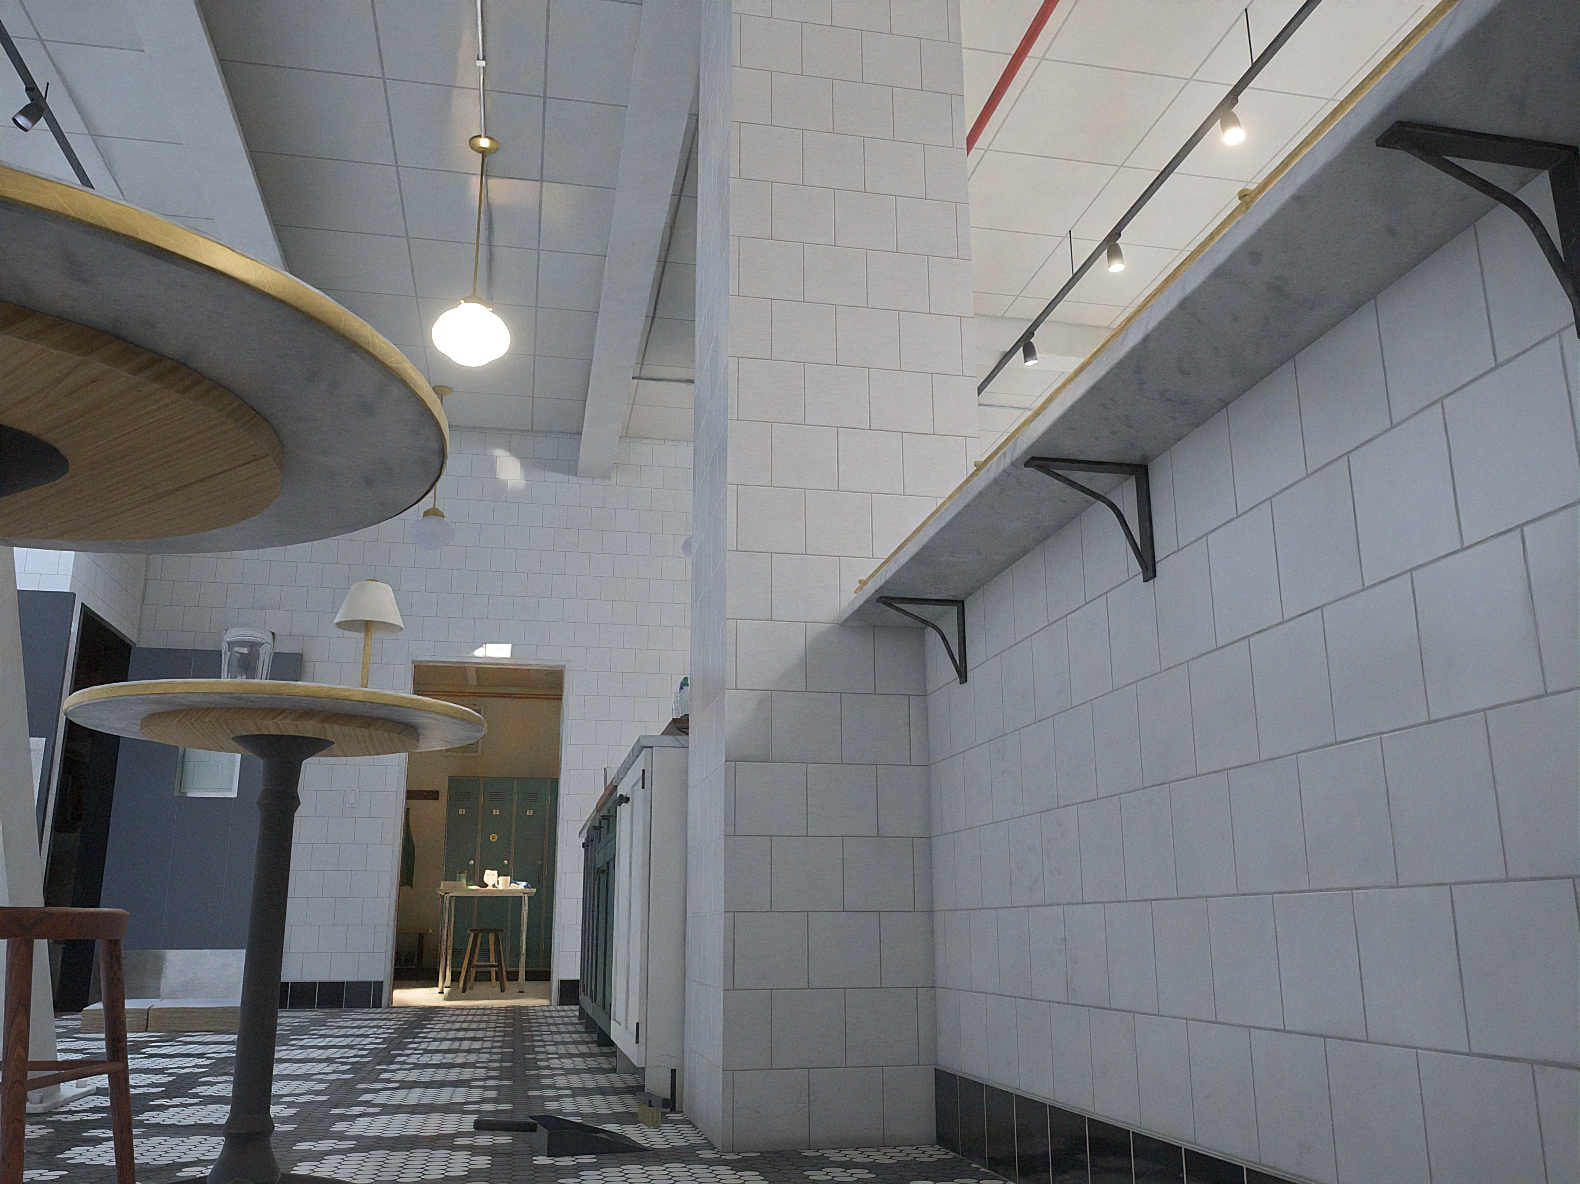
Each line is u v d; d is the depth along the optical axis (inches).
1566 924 43.24
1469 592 48.58
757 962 105.50
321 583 316.25
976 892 99.32
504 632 322.38
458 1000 328.16
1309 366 59.47
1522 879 45.27
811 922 107.19
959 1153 99.33
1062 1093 82.12
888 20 131.24
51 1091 132.09
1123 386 64.05
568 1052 186.45
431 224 238.19
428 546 299.72
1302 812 58.36
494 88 199.73
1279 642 60.83
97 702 69.40
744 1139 101.91
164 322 26.17
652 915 129.17
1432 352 51.23
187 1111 124.98
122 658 300.23
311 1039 209.27
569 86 199.40
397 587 319.76
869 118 127.84
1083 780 81.38
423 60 193.11
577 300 267.38
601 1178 91.11
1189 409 66.91
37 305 25.41
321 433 32.08
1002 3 181.85
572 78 197.52
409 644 316.93
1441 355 50.70
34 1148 103.17
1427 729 50.49
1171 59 193.70
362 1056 180.72
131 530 37.34
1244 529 64.31
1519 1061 44.95
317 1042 203.59
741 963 105.22
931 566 95.62
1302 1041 57.47
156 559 309.72
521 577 326.68
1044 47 191.02
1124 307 271.46
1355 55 192.73
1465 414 49.23
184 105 183.85
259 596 312.49
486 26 185.92
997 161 219.57
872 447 119.03
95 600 273.58
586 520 333.80
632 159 197.85
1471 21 38.36
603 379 276.88
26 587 256.06
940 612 109.47
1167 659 71.44
